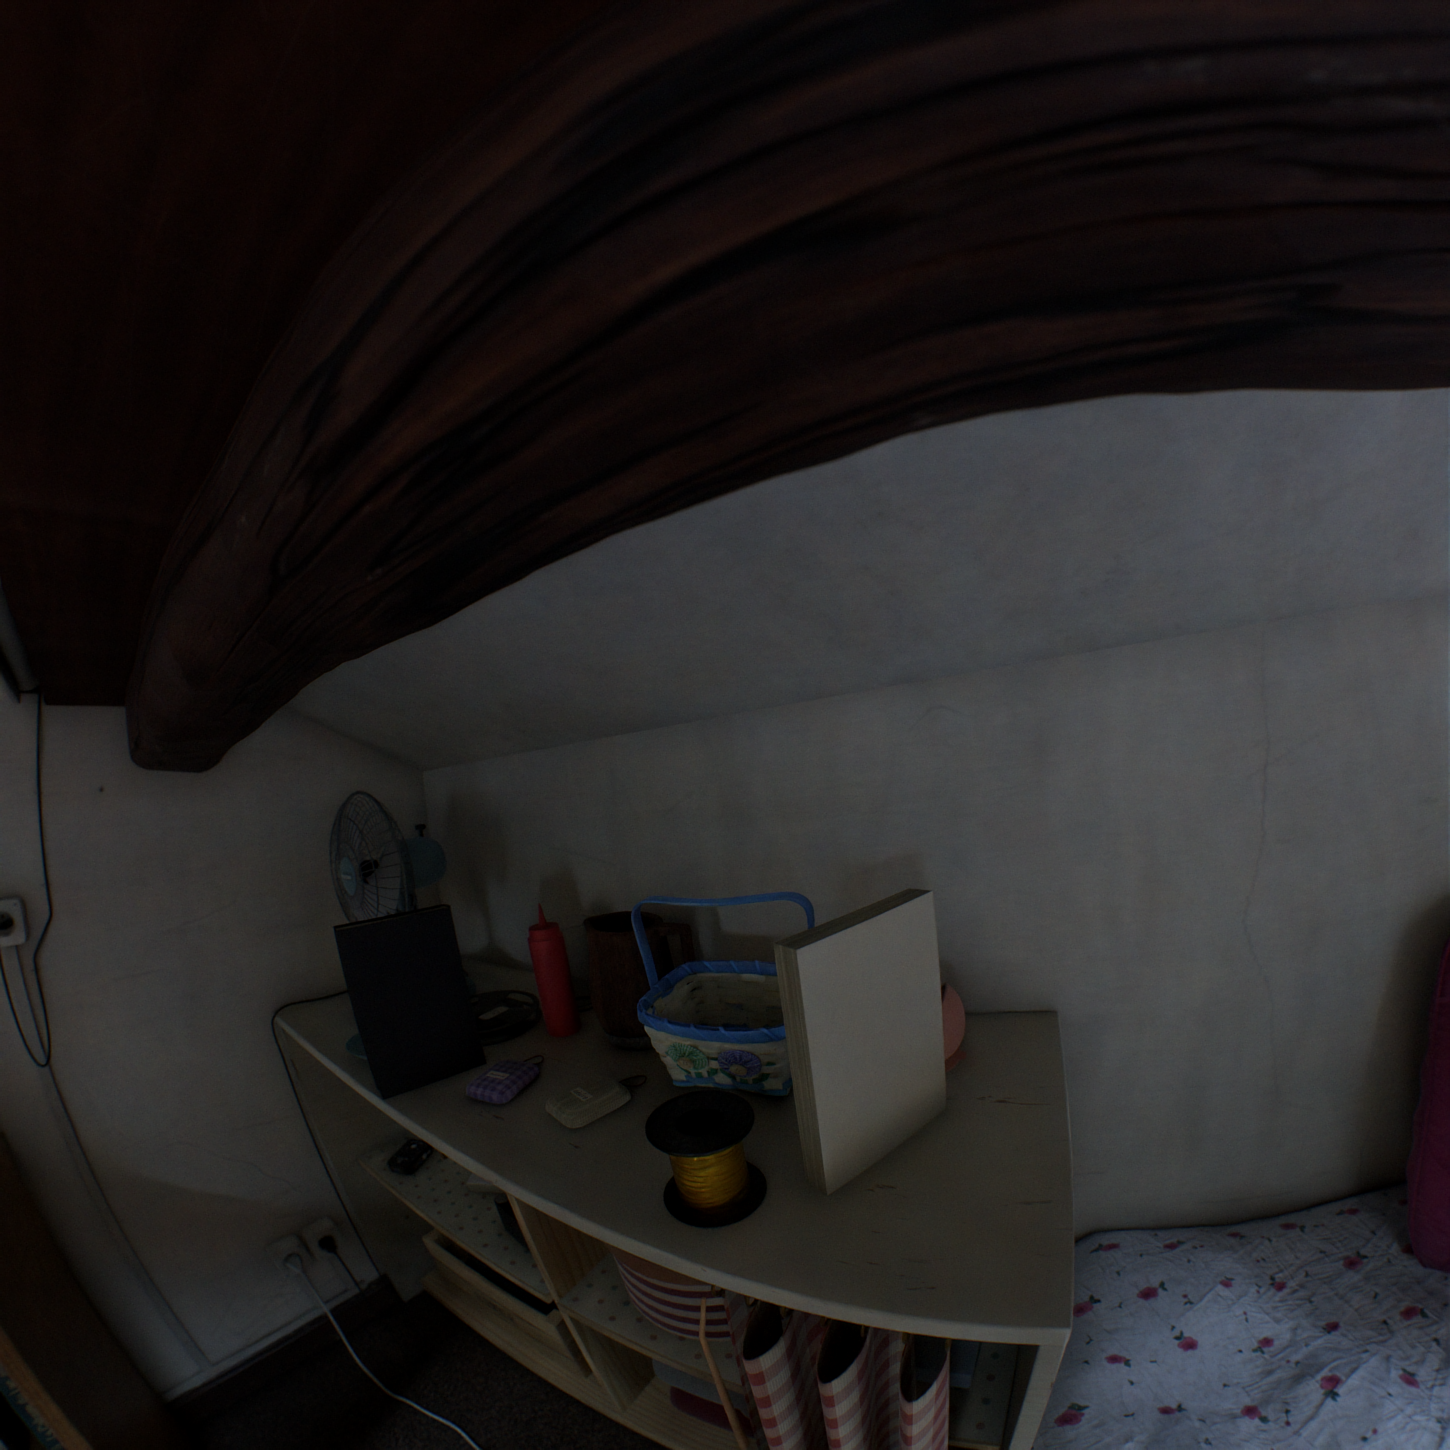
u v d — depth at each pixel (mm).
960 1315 200
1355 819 396
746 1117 367
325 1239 596
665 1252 293
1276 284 73
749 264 94
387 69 67
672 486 190
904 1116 399
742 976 630
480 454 148
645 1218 332
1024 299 102
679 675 681
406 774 1111
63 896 434
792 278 99
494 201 77
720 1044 487
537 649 642
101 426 141
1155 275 85
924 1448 166
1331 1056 377
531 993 810
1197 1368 211
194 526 217
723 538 458
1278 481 299
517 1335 595
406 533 186
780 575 498
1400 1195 246
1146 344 109
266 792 814
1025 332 113
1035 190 70
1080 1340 322
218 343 142
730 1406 251
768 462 177
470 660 673
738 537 456
